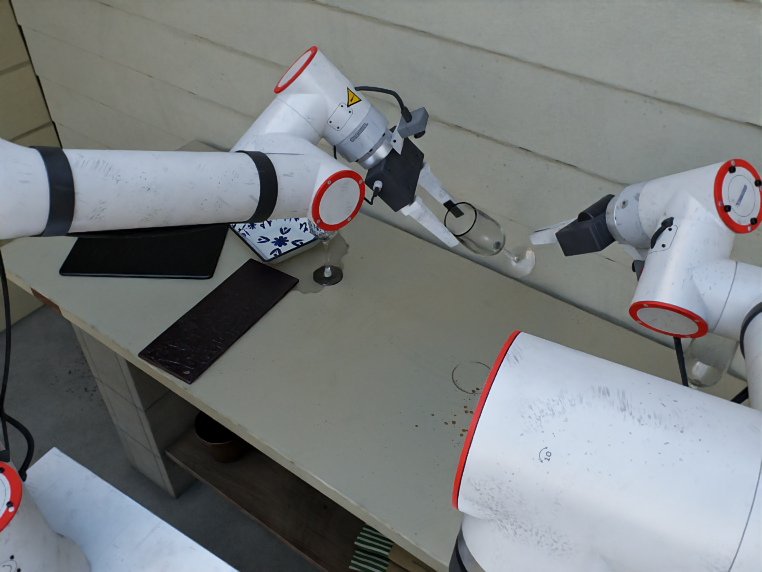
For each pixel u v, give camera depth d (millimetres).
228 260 1378
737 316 690
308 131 886
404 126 909
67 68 1955
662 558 349
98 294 1305
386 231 1447
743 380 1177
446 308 1277
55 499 988
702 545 339
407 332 1232
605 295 1257
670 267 714
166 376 1158
